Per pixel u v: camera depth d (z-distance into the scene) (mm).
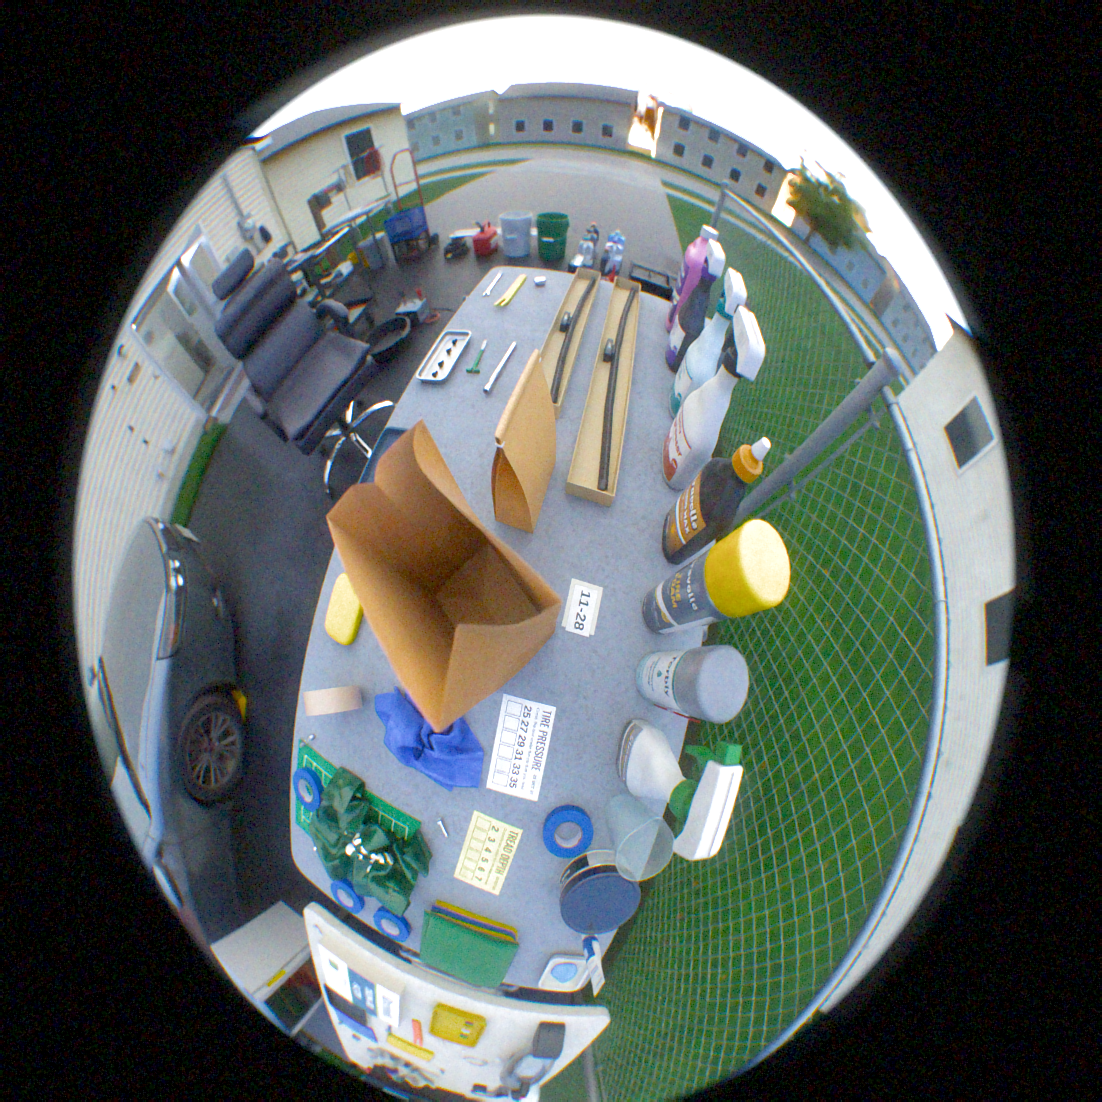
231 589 1135
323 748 343
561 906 250
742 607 194
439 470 218
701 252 352
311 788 303
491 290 595
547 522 434
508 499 381
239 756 821
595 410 484
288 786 894
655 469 459
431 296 1700
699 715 219
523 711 371
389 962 231
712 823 144
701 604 244
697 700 213
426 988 210
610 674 383
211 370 2065
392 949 679
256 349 631
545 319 556
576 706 373
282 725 976
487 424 477
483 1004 208
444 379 493
